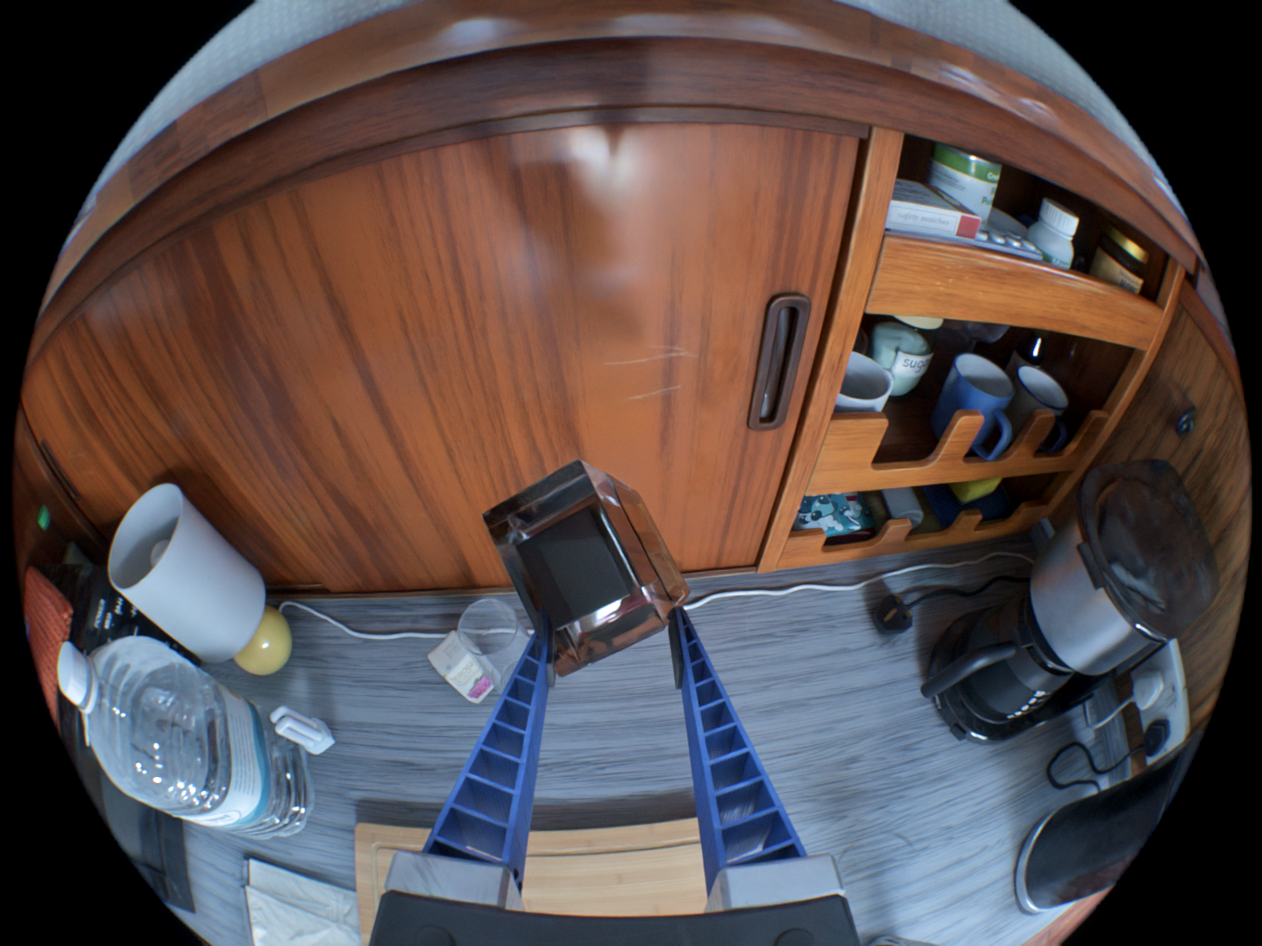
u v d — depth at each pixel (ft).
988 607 1.779
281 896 1.135
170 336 0.913
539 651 0.527
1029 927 0.919
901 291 1.047
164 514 1.325
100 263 0.590
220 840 1.248
